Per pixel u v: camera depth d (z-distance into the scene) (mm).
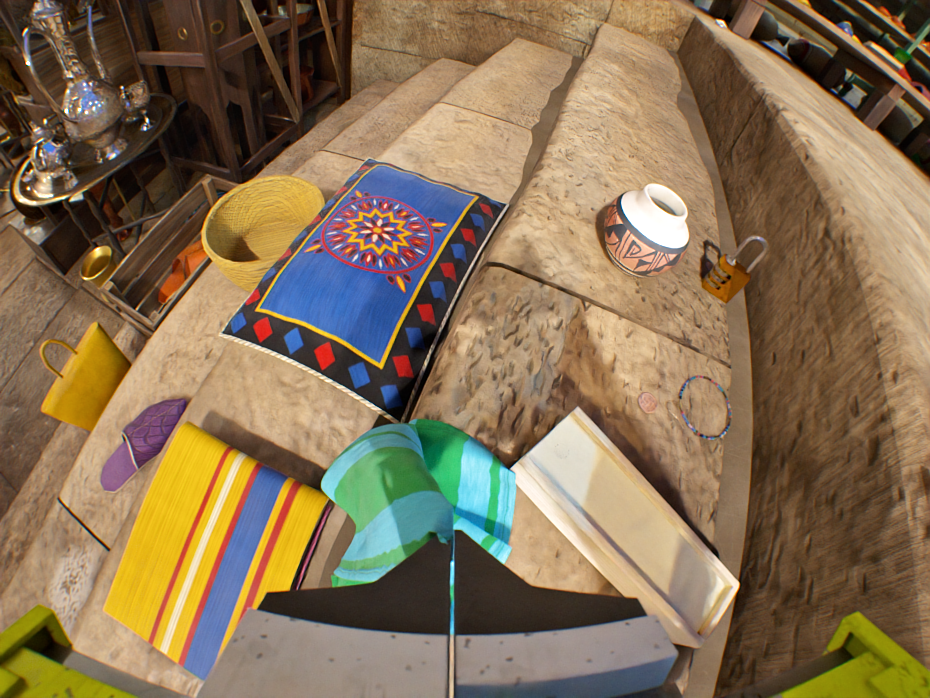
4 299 919
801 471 230
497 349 326
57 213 954
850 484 175
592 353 338
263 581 310
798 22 1436
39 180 655
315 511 359
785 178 370
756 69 548
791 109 416
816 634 143
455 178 722
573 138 531
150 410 542
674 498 280
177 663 261
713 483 290
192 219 942
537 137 854
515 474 253
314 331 431
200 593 284
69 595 360
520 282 366
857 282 228
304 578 356
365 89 1591
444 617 62
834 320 247
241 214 761
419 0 1283
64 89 741
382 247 485
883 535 134
